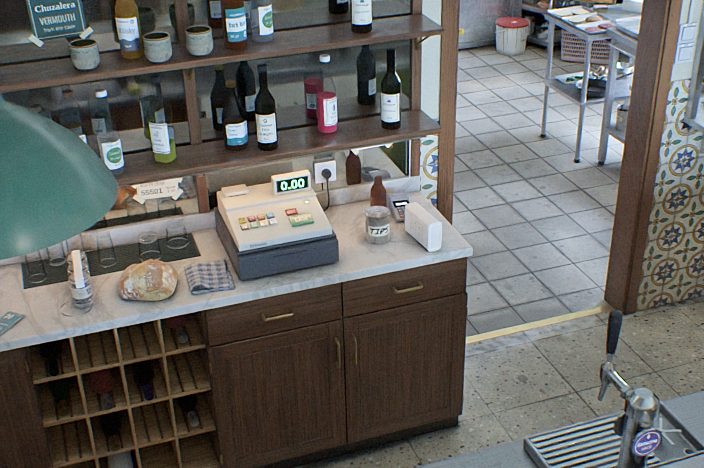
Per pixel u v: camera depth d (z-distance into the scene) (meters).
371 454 3.819
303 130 3.534
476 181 5.949
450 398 3.812
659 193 4.343
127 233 3.530
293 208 3.403
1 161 1.076
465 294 3.578
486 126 6.706
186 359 3.554
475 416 4.006
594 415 3.994
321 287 3.346
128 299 3.214
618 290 4.612
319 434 3.670
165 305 3.176
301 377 3.507
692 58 4.042
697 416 2.628
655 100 4.076
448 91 3.710
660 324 4.558
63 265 3.410
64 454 3.405
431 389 3.754
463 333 3.667
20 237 1.066
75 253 3.261
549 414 4.006
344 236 3.557
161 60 3.073
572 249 5.192
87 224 1.119
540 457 2.452
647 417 2.147
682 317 4.604
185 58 3.120
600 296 4.781
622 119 5.864
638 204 4.326
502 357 4.359
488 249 5.214
